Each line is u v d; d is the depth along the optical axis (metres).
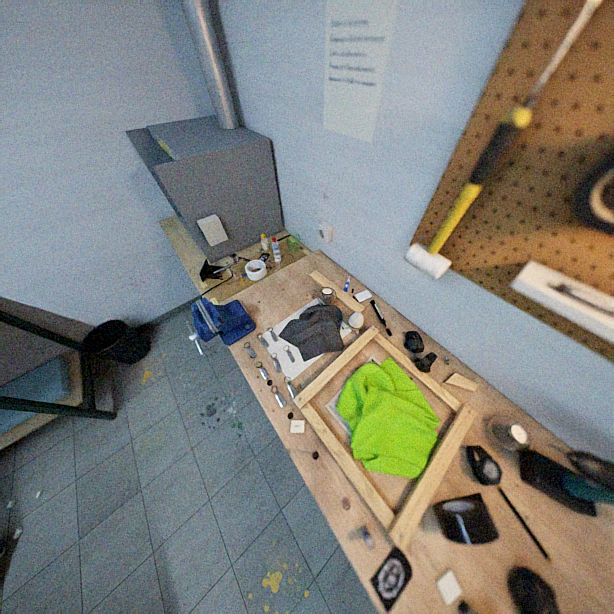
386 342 0.697
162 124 0.994
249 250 1.107
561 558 0.419
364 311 0.798
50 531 1.035
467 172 0.392
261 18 0.598
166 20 0.871
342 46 0.466
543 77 0.259
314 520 1.058
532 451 0.493
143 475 1.167
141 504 1.094
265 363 0.670
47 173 0.920
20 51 0.719
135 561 0.975
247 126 0.970
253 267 1.004
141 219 1.252
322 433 0.537
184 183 0.756
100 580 0.941
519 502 0.469
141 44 0.868
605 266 0.318
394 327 0.753
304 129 0.693
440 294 0.608
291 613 0.887
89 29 0.775
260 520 1.058
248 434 1.287
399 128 0.463
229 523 1.051
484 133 0.346
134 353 1.506
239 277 0.981
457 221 0.409
